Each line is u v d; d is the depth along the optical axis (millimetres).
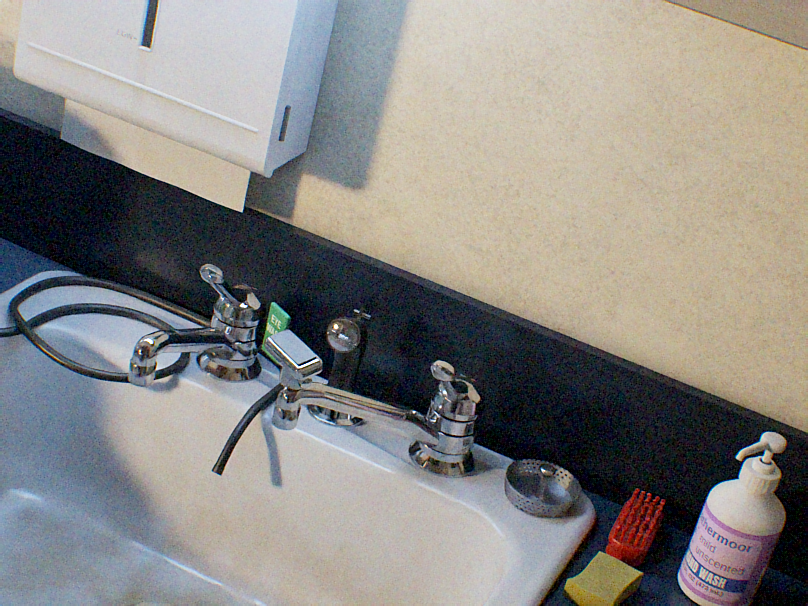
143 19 1626
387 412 1579
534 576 1533
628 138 1577
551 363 1677
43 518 1760
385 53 1650
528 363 1688
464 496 1629
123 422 1745
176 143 1728
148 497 1757
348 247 1750
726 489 1547
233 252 1788
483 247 1684
